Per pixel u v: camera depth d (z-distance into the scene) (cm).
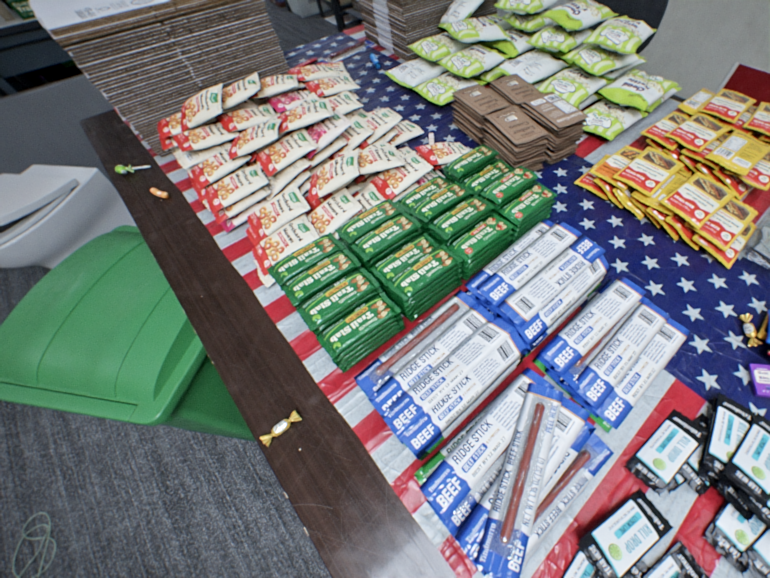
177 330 75.3
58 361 73.6
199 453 135.3
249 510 124.4
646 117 103.7
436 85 107.5
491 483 45.9
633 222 79.0
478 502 44.7
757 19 177.1
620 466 50.8
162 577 114.1
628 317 60.4
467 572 44.2
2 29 165.8
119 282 82.6
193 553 117.6
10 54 176.3
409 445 46.7
